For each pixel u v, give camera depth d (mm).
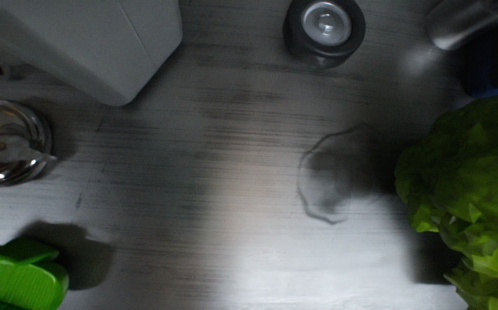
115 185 200
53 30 84
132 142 203
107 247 196
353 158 216
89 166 199
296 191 211
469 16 193
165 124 206
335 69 221
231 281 202
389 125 221
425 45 230
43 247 182
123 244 197
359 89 221
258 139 211
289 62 218
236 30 216
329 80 220
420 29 231
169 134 206
